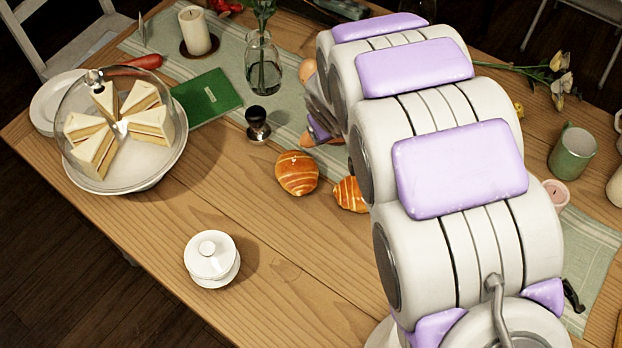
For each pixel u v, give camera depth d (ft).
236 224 3.377
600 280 2.957
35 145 3.895
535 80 3.795
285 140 3.748
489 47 7.694
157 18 4.690
